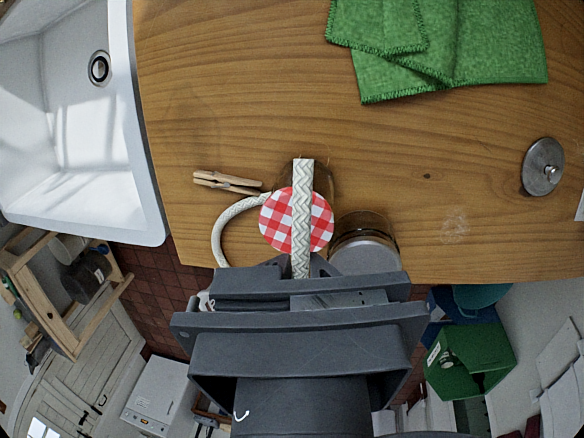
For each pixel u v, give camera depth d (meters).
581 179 0.201
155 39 0.209
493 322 1.166
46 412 0.969
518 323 1.020
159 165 0.279
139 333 2.283
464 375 1.240
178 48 0.213
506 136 0.206
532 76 0.167
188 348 0.109
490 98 0.193
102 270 1.543
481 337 1.102
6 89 0.353
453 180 0.239
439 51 0.170
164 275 1.750
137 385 2.066
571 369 0.488
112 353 1.882
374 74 0.200
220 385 0.114
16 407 0.677
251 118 0.240
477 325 1.171
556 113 0.179
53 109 0.513
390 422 2.116
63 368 1.301
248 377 0.083
